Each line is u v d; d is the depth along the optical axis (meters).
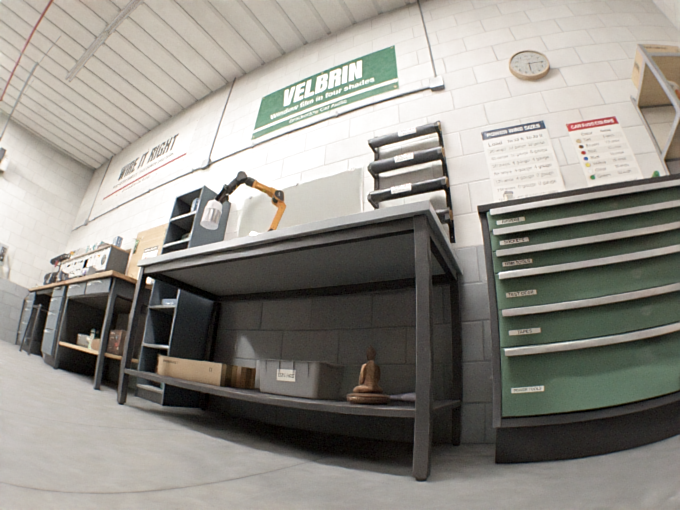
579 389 0.863
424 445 0.860
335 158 2.497
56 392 1.353
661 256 0.844
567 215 1.084
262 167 2.892
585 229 1.032
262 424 1.876
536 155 1.733
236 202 2.885
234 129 3.406
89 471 0.530
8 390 0.937
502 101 1.976
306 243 1.359
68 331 2.772
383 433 1.599
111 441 0.833
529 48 2.011
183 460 0.839
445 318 1.684
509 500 0.587
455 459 1.085
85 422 0.962
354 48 2.966
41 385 1.386
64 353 2.680
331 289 2.012
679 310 0.749
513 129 1.863
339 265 1.683
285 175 2.698
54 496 0.342
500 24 2.224
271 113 3.163
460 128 2.062
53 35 2.882
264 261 1.697
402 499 0.677
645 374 0.754
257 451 1.130
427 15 2.674
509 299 1.095
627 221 0.952
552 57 1.891
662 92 1.282
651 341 0.780
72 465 0.522
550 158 1.683
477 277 1.679
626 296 0.858
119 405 1.573
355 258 1.582
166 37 3.274
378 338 1.822
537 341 0.994
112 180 4.924
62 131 4.670
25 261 4.422
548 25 1.994
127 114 4.451
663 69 1.137
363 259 1.588
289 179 2.656
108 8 2.753
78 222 5.246
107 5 2.712
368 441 1.534
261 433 1.549
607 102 1.590
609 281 0.930
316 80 3.026
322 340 1.984
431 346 0.982
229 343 2.328
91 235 4.582
